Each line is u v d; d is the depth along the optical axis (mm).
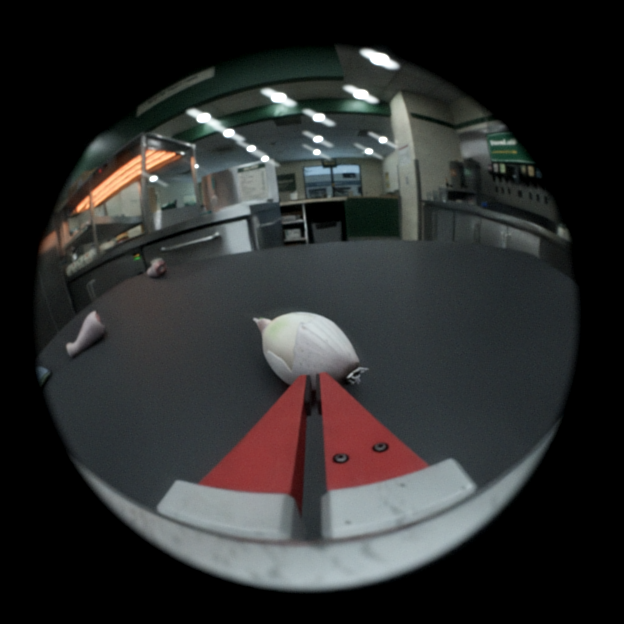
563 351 123
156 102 839
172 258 885
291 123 3236
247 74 844
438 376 165
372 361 196
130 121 883
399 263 438
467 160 1529
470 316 236
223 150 4268
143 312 363
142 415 149
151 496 82
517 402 111
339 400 73
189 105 961
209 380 193
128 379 192
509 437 89
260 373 198
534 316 204
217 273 510
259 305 323
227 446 131
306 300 321
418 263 433
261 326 205
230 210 777
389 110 2145
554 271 386
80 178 647
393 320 251
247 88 965
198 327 285
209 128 2373
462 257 470
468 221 1544
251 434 55
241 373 199
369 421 55
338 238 2860
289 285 379
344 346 150
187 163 4439
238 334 260
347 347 151
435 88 1158
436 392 151
